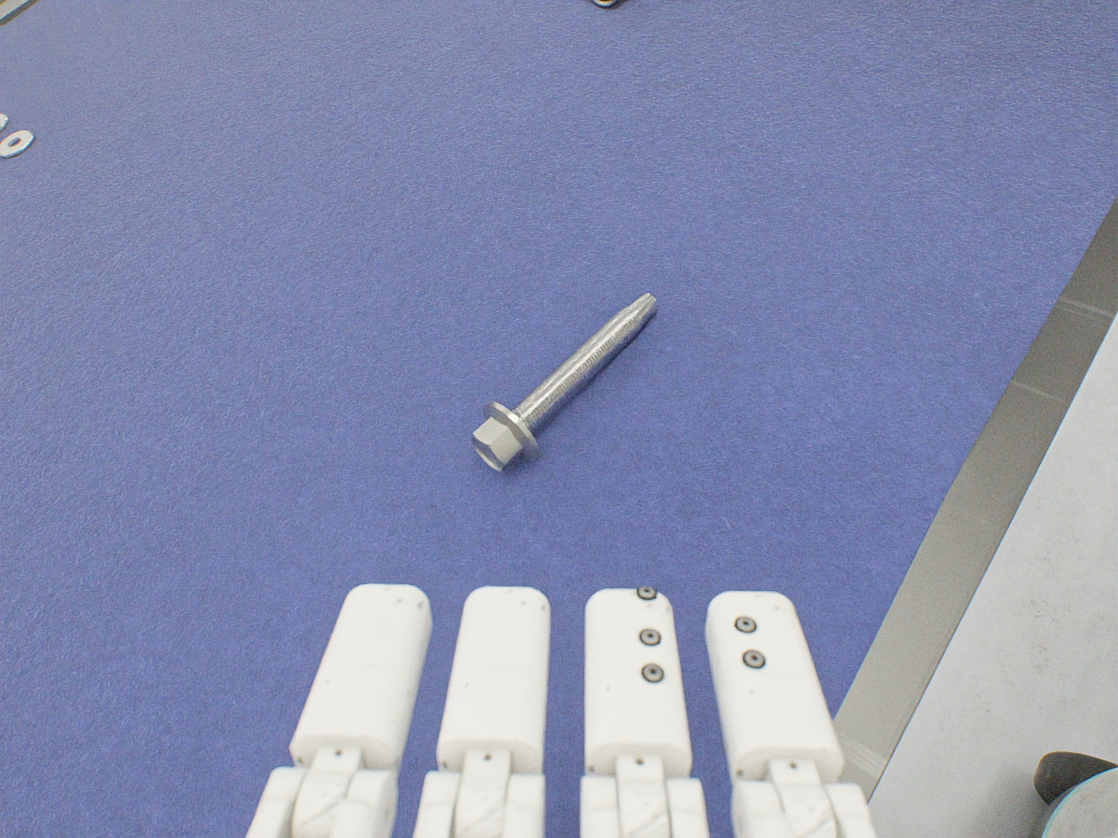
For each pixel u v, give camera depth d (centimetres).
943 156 31.0
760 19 38.4
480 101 39.4
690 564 24.0
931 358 26.2
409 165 37.7
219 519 28.5
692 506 25.0
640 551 24.5
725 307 29.1
